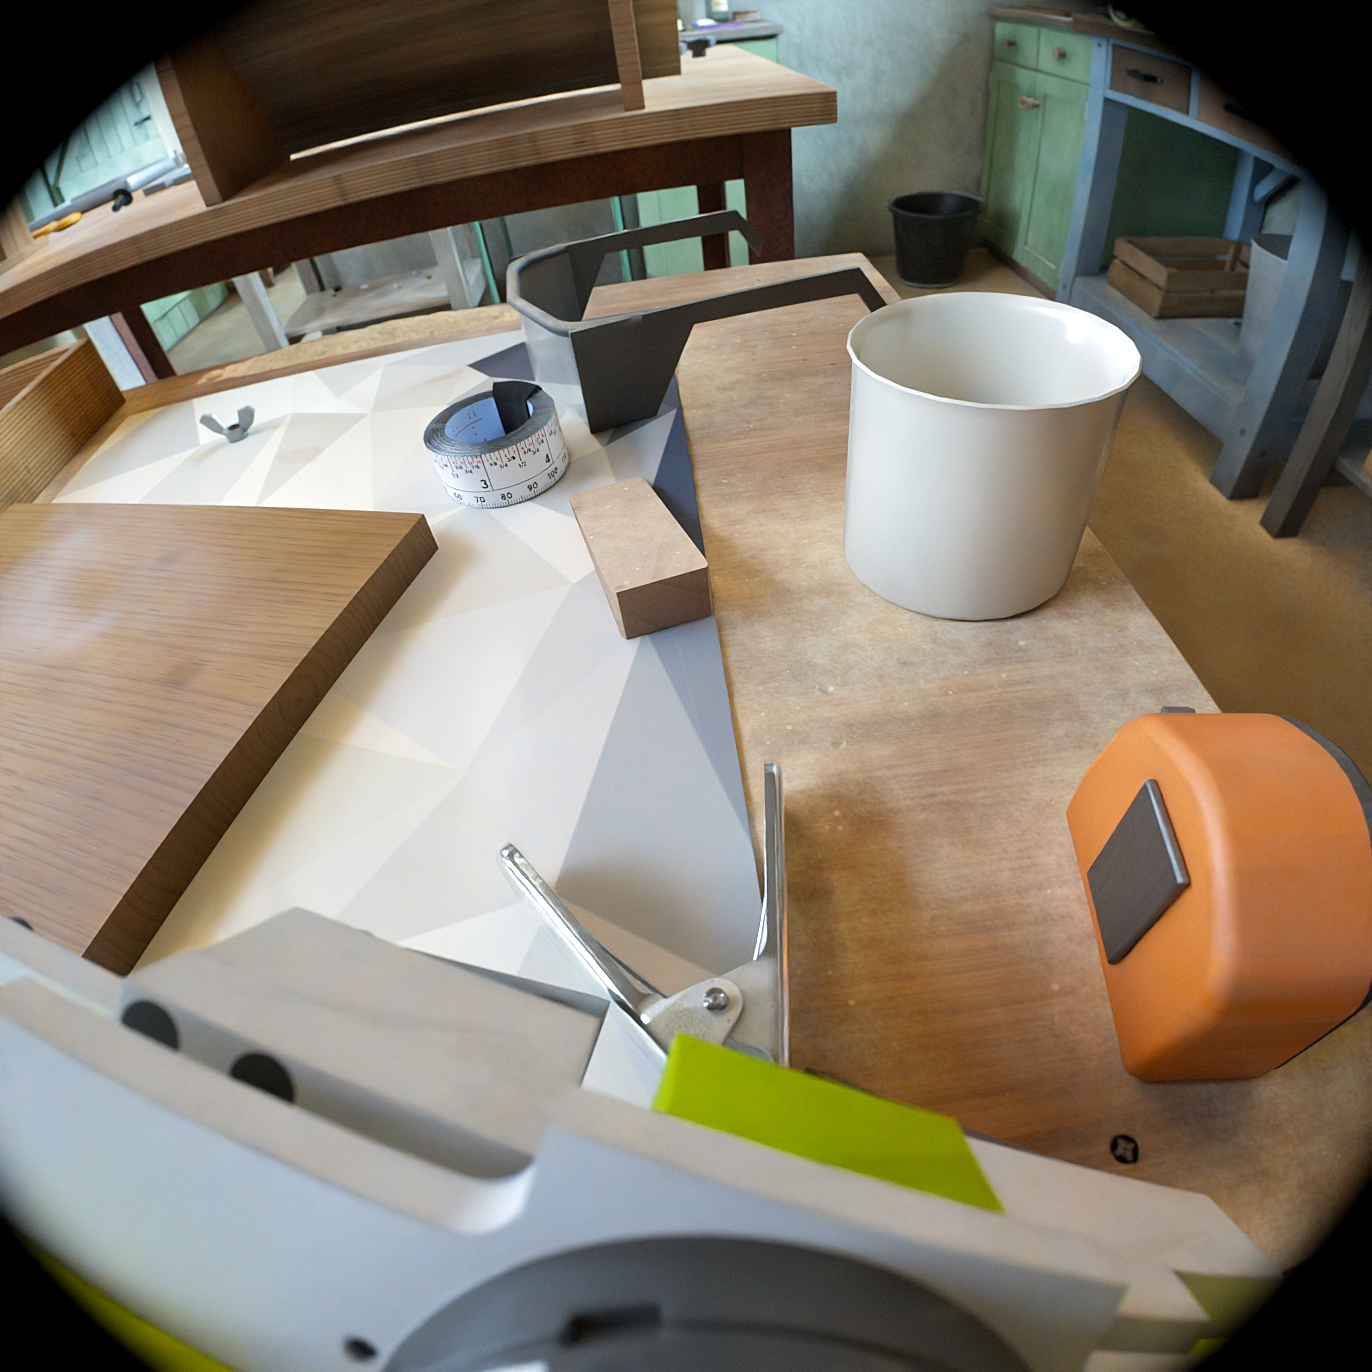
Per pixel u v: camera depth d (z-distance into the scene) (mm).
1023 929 175
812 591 265
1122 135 1658
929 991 168
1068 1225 71
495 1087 66
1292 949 111
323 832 218
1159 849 133
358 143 616
